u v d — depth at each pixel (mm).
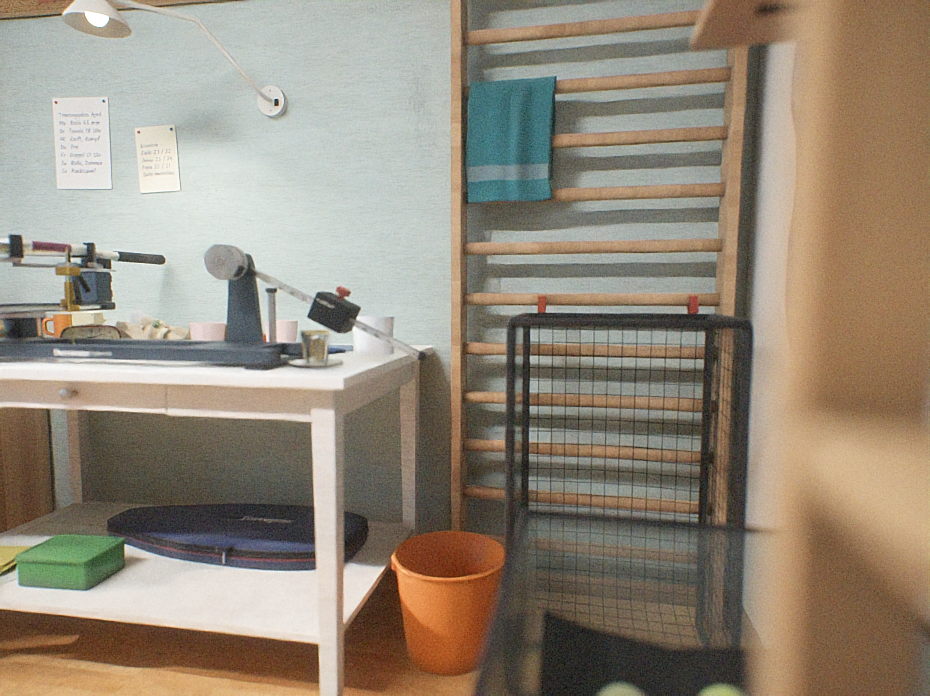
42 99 2077
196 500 2107
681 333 1577
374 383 1482
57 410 2185
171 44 1964
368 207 1884
